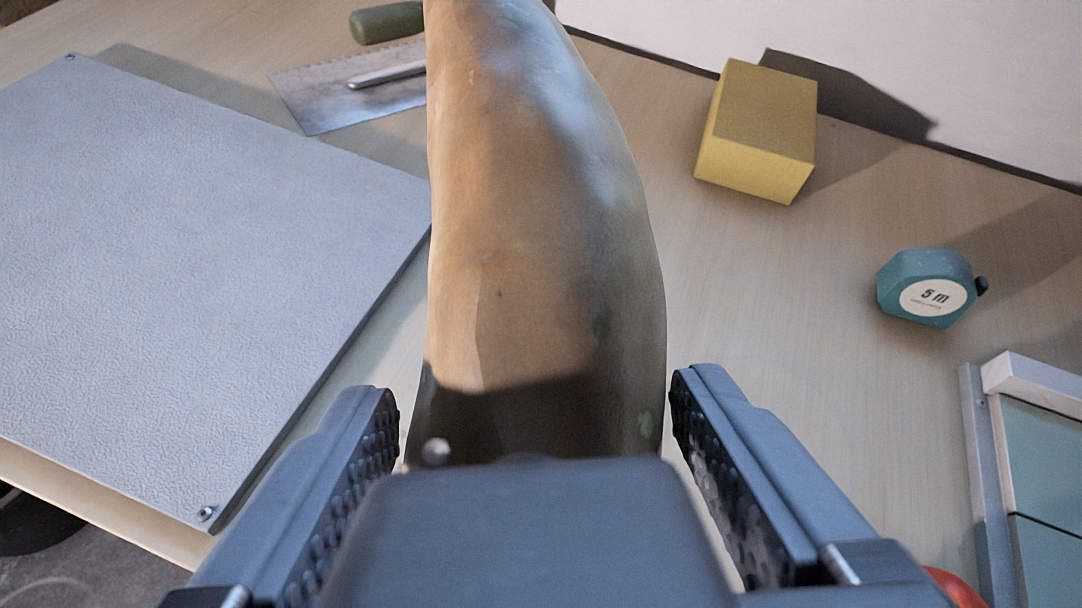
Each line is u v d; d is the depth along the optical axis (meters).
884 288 0.492
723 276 0.510
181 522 0.338
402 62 0.646
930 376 0.471
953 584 0.319
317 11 0.691
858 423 0.436
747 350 0.465
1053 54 0.588
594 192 0.108
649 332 0.110
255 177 0.497
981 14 0.584
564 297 0.100
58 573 0.983
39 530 0.935
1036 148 0.661
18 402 0.357
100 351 0.383
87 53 0.590
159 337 0.395
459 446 0.101
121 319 0.399
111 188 0.469
